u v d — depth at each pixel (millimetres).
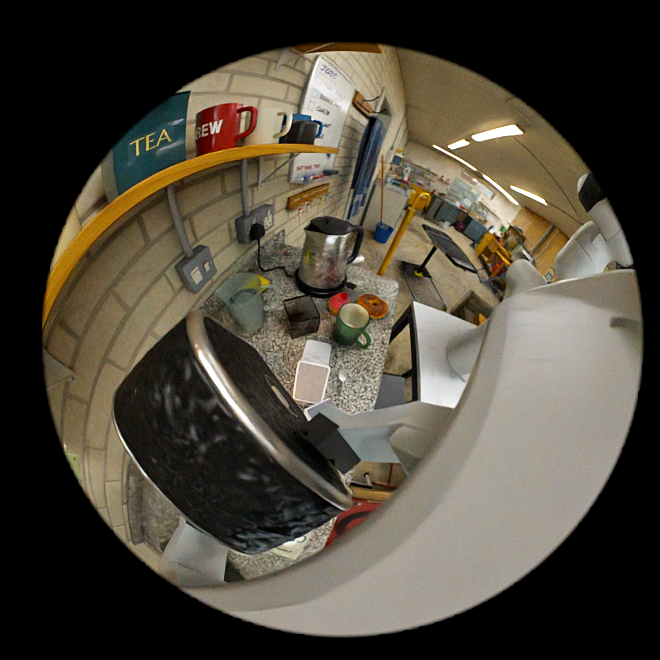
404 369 1531
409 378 1497
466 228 4588
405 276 2107
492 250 3201
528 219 2050
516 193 1748
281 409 59
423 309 590
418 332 530
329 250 417
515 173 923
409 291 2086
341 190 1010
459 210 4163
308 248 426
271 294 518
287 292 534
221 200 269
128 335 165
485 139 622
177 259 244
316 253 427
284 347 446
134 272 143
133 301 162
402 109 753
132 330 175
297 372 351
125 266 117
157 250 179
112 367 125
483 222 4345
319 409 331
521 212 2260
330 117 298
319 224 387
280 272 571
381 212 2184
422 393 431
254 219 382
